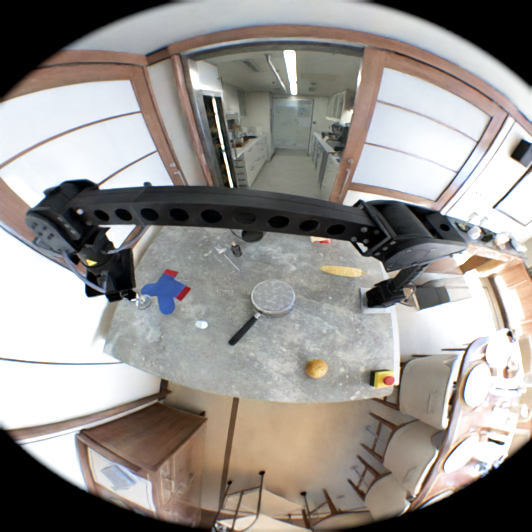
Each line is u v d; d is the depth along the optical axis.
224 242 0.792
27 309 0.200
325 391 0.396
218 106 0.884
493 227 0.909
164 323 0.548
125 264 0.236
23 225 0.175
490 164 0.424
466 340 1.007
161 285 0.646
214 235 0.824
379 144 0.659
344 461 0.435
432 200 0.916
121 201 0.095
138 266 0.715
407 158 0.685
